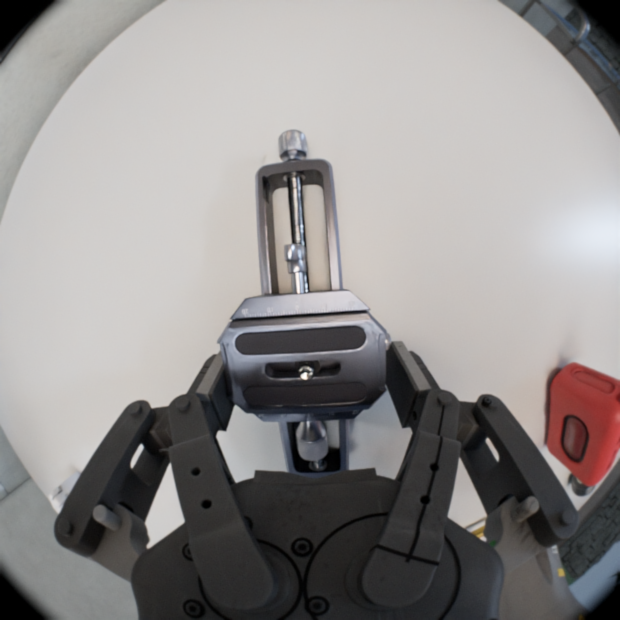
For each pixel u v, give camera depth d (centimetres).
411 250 11.8
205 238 12.1
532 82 8.3
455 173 10.9
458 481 13.9
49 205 11.9
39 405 15.8
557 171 10.0
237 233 12.0
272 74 10.3
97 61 8.8
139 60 9.5
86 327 13.3
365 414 13.2
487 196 11.0
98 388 14.1
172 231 12.1
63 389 14.6
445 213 11.3
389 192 11.4
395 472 13.8
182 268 12.4
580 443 8.0
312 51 9.8
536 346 12.1
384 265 11.9
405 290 12.1
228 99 10.7
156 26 8.4
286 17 9.0
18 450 21.8
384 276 12.0
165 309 12.8
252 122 11.0
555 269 11.3
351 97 10.5
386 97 10.3
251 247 12.1
